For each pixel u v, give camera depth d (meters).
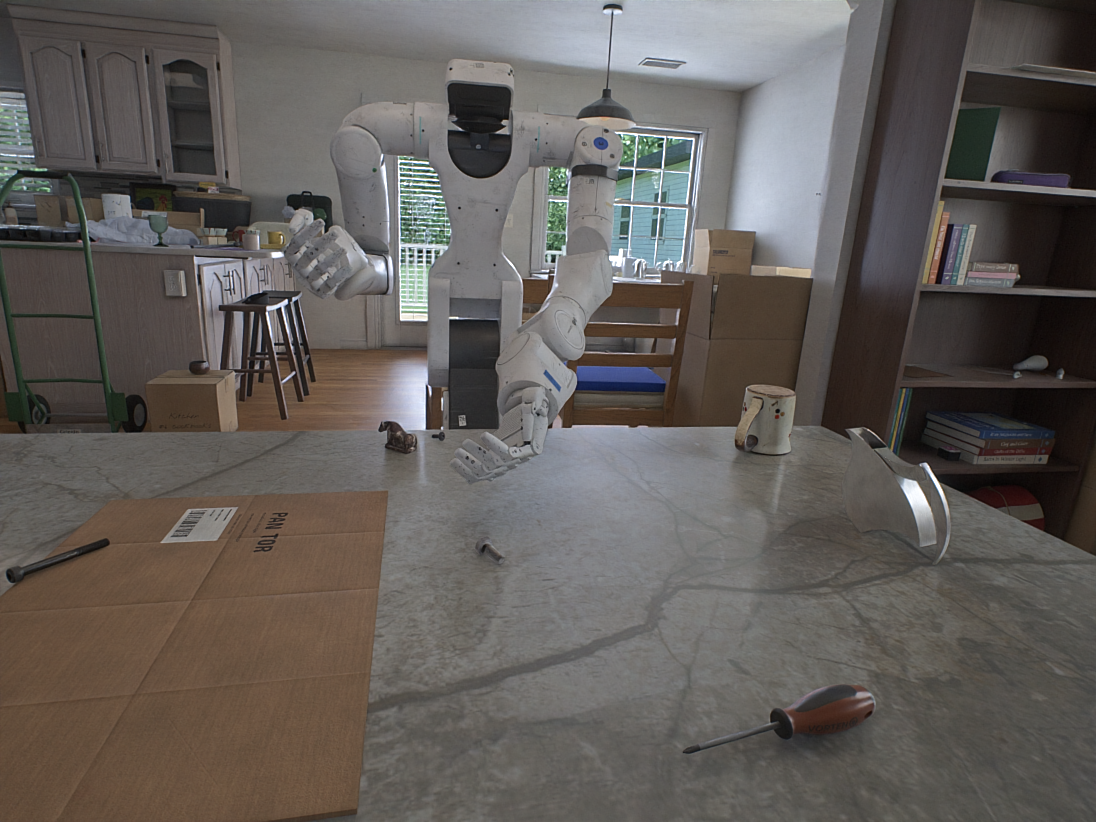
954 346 2.128
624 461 0.861
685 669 0.440
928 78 1.680
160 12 4.117
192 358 3.099
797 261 4.597
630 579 0.556
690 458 0.887
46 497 0.662
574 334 0.860
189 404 2.767
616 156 1.148
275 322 4.483
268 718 0.372
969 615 0.526
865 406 1.920
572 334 0.855
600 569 0.571
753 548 0.626
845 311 2.013
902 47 1.773
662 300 2.087
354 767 0.341
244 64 4.717
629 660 0.447
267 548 0.571
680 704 0.406
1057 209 2.056
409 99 4.966
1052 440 1.997
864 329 1.925
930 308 2.071
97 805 0.312
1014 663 0.465
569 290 0.972
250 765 0.339
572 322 0.874
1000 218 2.027
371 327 5.394
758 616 0.509
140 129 4.428
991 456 1.980
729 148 5.547
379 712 0.387
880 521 0.651
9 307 2.615
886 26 1.828
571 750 0.365
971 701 0.422
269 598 0.494
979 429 1.967
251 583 0.513
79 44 4.231
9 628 0.442
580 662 0.442
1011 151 1.969
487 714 0.389
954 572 0.597
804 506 0.737
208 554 0.555
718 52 4.374
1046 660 0.470
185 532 0.593
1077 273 2.020
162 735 0.356
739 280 2.108
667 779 0.348
